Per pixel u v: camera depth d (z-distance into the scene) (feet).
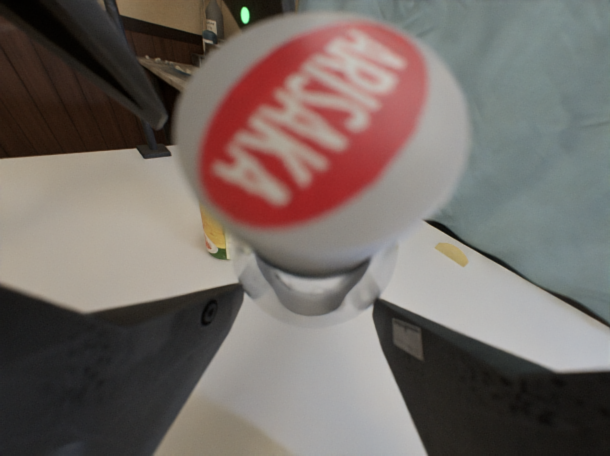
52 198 1.114
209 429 0.581
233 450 0.560
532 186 1.239
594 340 1.105
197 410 0.605
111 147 4.863
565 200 1.190
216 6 4.314
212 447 0.557
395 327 0.237
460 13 1.244
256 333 0.795
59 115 4.076
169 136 5.213
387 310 0.258
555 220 1.247
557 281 1.297
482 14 1.184
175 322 0.171
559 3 0.985
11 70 3.475
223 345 0.743
